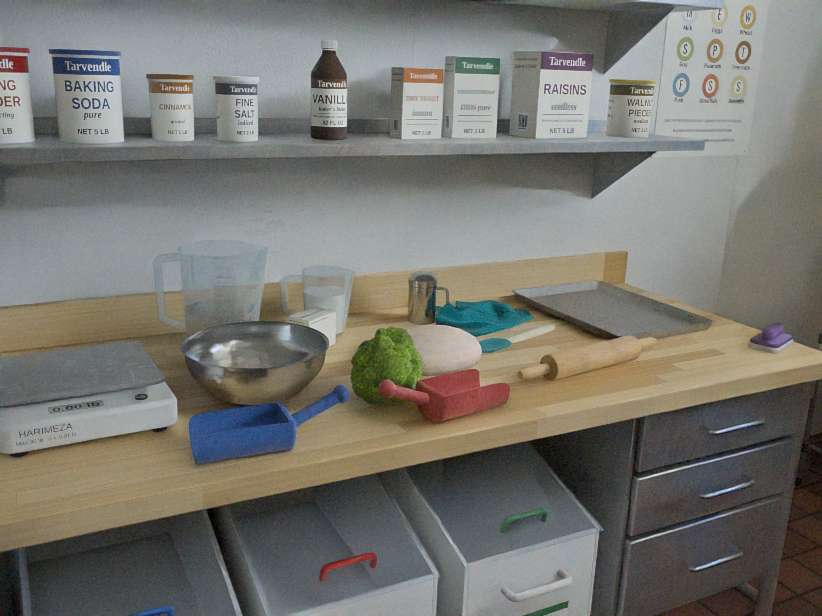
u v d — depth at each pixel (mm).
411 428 1434
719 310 2816
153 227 1861
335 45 1746
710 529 1878
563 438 1917
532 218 2347
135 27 1734
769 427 1880
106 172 1783
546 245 2396
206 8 1790
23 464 1260
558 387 1646
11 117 1473
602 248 2499
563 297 2317
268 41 1870
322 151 1682
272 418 1373
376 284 2110
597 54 2301
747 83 2593
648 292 2409
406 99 1838
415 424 1450
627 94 2128
